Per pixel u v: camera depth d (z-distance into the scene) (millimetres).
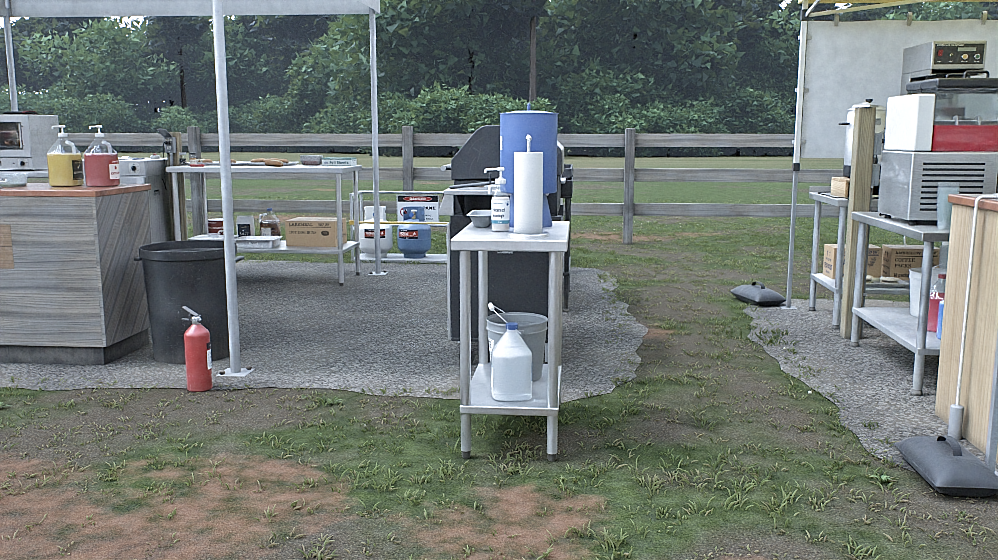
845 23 5637
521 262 4325
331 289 6598
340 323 5425
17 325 4435
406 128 9319
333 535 2579
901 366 4445
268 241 6791
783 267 7692
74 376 4241
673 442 3358
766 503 2807
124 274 4580
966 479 2825
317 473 3048
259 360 4543
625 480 2990
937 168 4011
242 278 7088
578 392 3992
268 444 3322
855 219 4728
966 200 3385
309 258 8192
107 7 7226
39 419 3615
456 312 4394
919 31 5611
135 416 3655
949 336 3557
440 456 3209
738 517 2704
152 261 4384
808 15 5603
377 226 7257
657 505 2790
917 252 5510
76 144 9757
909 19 5586
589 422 3588
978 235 3312
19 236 4357
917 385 3942
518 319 3611
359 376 4248
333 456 3208
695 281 6996
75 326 4409
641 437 3413
